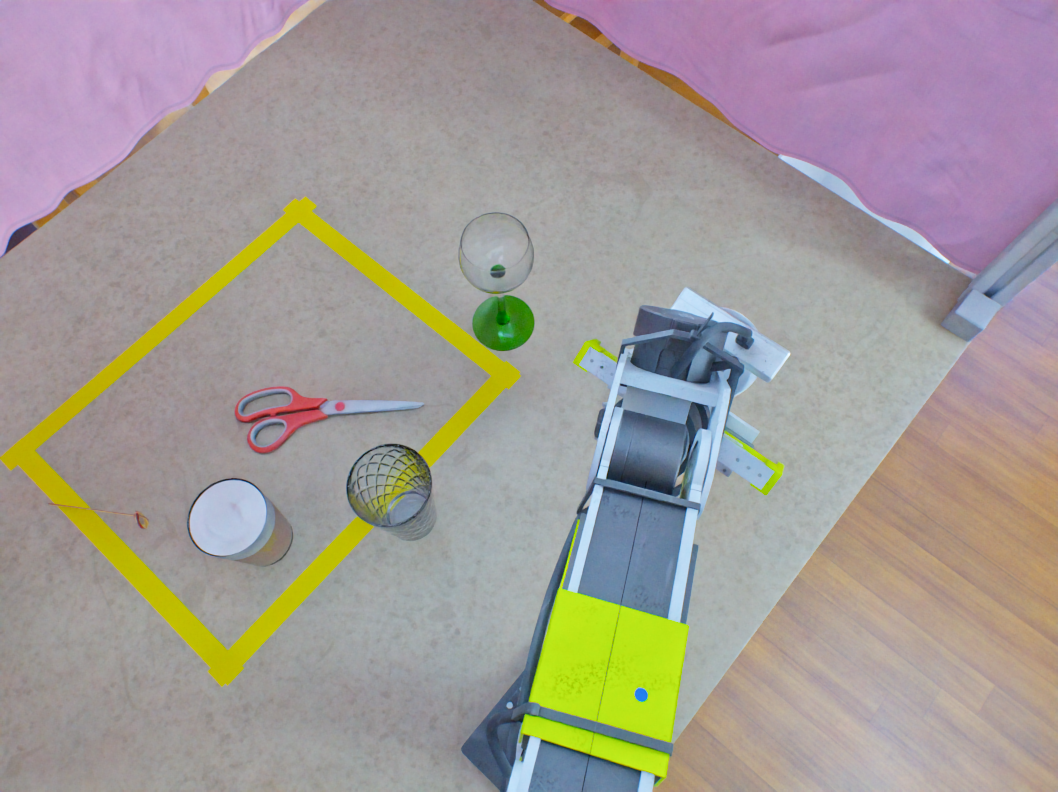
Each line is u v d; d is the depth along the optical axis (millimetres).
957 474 1749
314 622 818
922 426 1791
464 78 1075
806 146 990
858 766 1542
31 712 793
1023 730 1560
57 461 888
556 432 888
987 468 1752
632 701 383
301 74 1083
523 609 818
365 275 966
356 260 974
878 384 901
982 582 1664
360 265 972
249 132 1049
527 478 869
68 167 992
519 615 816
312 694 792
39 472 883
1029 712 1572
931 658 1611
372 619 817
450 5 1124
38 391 919
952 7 743
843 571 1677
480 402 902
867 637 1628
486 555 839
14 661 811
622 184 1007
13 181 944
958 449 1770
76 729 786
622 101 1055
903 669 1605
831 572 1677
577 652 396
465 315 944
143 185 1022
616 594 418
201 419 902
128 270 976
